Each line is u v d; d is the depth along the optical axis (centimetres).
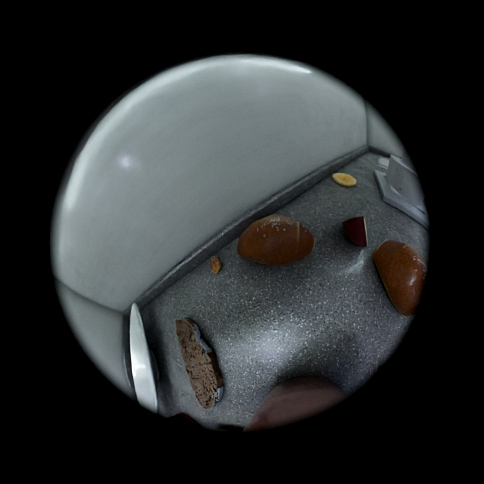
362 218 6.8
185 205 14.6
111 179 6.1
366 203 11.4
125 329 18.1
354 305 6.7
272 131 11.1
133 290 19.3
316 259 12.6
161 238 15.9
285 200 20.2
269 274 14.7
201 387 5.6
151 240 15.1
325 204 16.5
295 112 8.6
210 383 6.2
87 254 7.4
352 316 6.2
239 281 16.1
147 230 13.7
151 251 16.2
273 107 7.9
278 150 13.9
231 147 11.5
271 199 19.1
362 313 5.5
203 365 8.3
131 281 17.4
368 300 5.8
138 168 7.8
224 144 10.9
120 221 10.1
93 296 11.1
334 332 6.4
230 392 5.2
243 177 15.5
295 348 7.5
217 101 5.9
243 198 18.1
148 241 14.8
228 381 6.7
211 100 5.6
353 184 14.3
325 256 12.1
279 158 15.0
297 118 9.6
